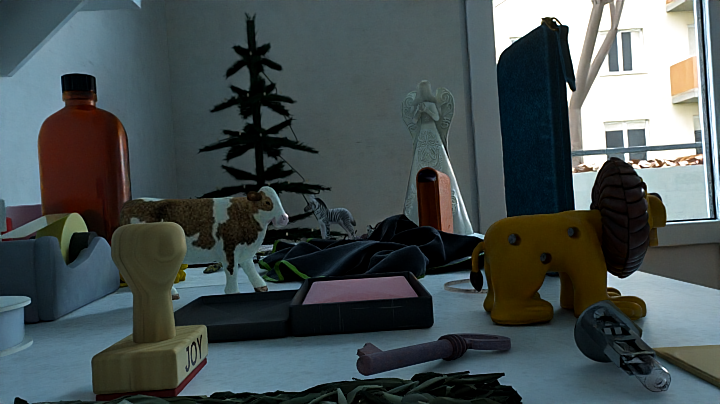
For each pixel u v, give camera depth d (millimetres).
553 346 245
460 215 914
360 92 1716
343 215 765
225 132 1411
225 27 1716
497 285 295
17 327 313
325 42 1717
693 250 1842
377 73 1717
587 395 185
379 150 1715
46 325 379
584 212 304
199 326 249
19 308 317
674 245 1818
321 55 1717
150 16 1580
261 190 446
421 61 1718
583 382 198
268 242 1277
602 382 197
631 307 280
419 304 292
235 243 434
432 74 1718
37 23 877
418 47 1719
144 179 1448
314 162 1713
